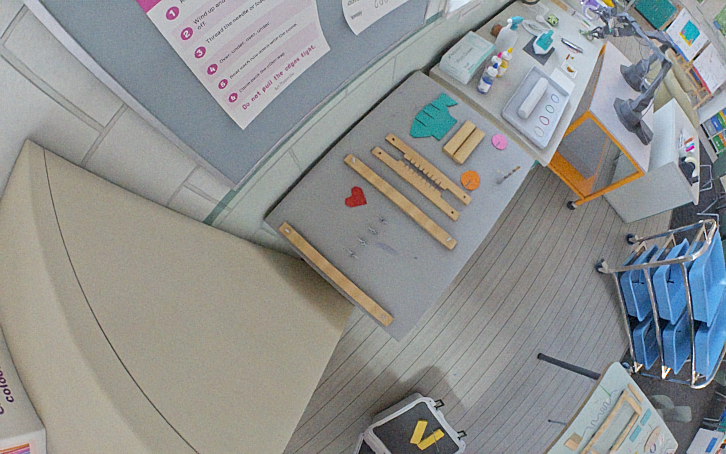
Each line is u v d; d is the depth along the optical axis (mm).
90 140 213
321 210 774
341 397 1423
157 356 150
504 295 1543
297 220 768
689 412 601
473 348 1480
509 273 1571
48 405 73
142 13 163
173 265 287
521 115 874
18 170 113
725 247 930
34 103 114
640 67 934
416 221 760
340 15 411
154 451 81
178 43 229
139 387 112
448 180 780
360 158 805
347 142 816
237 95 377
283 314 486
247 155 511
